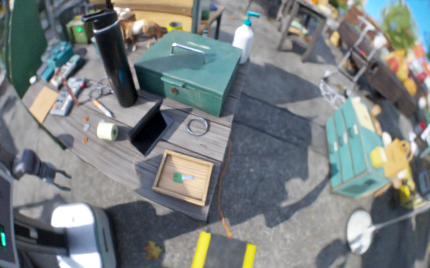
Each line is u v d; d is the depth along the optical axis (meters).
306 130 1.597
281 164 1.330
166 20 0.667
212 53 0.482
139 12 0.633
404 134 2.525
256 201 1.130
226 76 0.438
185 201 0.348
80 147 0.327
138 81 0.447
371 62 1.806
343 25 2.711
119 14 0.486
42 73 0.362
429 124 2.958
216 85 0.412
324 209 1.198
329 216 1.172
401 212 1.354
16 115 0.687
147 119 0.375
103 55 0.269
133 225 0.846
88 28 0.486
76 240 0.480
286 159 1.365
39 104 0.315
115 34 0.255
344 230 1.124
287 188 1.232
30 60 0.335
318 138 1.585
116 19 0.240
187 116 0.462
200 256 0.861
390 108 2.864
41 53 0.420
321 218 1.152
